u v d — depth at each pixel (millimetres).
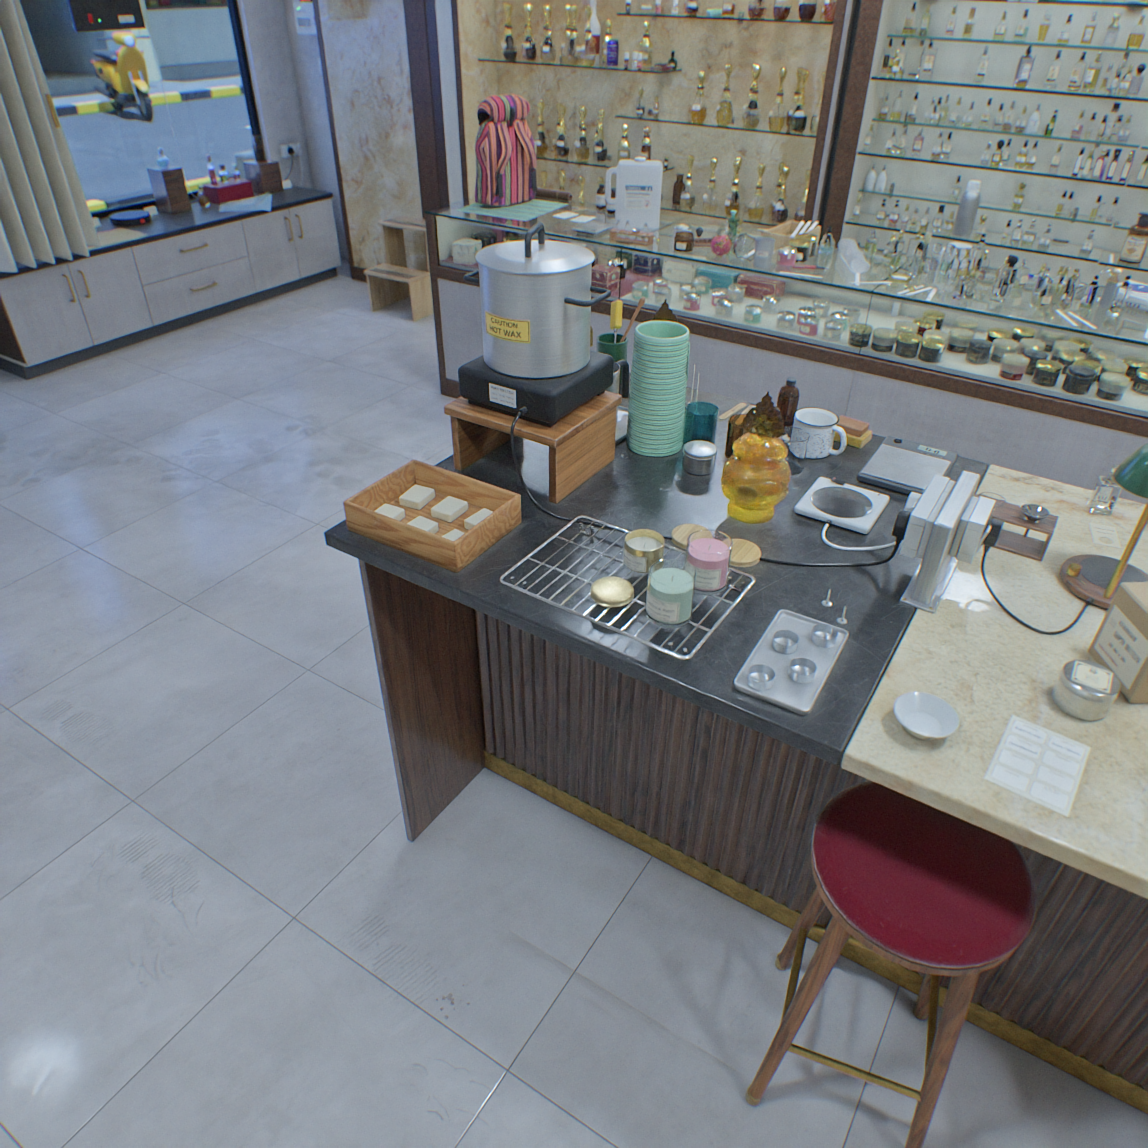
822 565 1419
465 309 3857
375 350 4689
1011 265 2758
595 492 1615
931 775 1053
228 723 2365
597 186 4777
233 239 4984
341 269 5951
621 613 1274
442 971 1787
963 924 1177
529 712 2011
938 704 1127
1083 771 1060
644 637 1265
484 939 1848
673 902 1928
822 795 1612
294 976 1772
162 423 3913
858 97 3626
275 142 5606
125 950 1812
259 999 1731
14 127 3772
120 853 2012
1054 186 3618
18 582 2892
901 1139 1533
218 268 4964
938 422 2944
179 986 1749
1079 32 3316
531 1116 1559
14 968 1773
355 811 2125
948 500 1312
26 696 2440
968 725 1124
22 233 3866
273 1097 1578
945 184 3841
